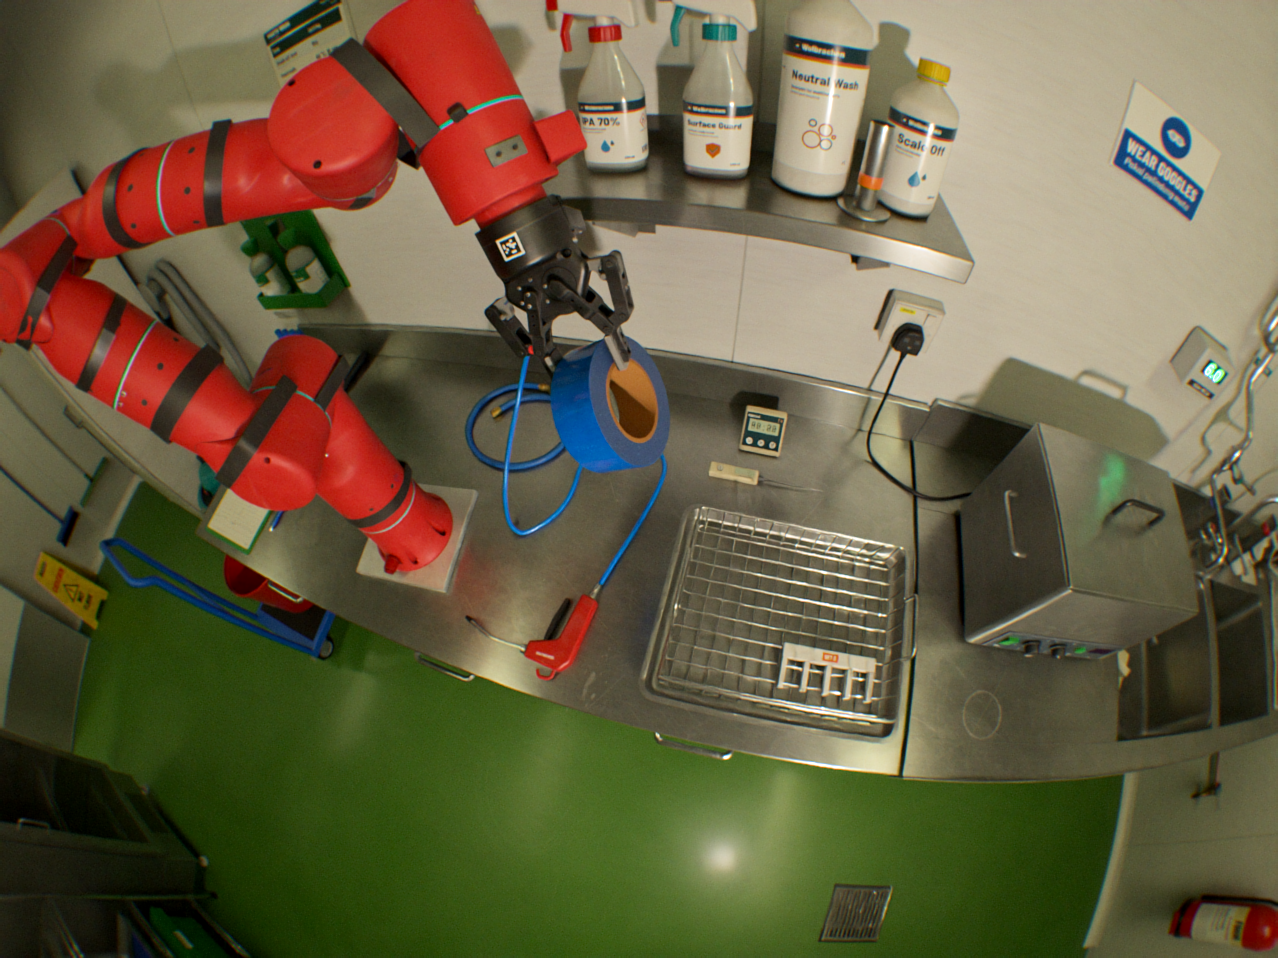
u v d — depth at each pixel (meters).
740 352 0.820
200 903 0.841
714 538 0.768
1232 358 0.337
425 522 0.724
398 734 1.384
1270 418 0.325
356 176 0.257
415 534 0.709
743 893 1.086
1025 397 0.671
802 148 0.373
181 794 1.136
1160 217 0.289
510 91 0.258
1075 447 0.503
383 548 0.710
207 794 1.167
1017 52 0.248
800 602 0.702
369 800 1.253
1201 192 0.203
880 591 0.699
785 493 0.805
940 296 0.587
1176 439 0.549
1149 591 0.380
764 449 0.838
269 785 1.240
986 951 0.783
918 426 0.806
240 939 0.801
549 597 0.732
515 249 0.323
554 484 0.841
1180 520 0.421
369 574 0.750
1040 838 0.985
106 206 0.161
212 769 1.235
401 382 1.015
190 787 1.166
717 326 0.783
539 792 1.289
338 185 0.261
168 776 1.167
